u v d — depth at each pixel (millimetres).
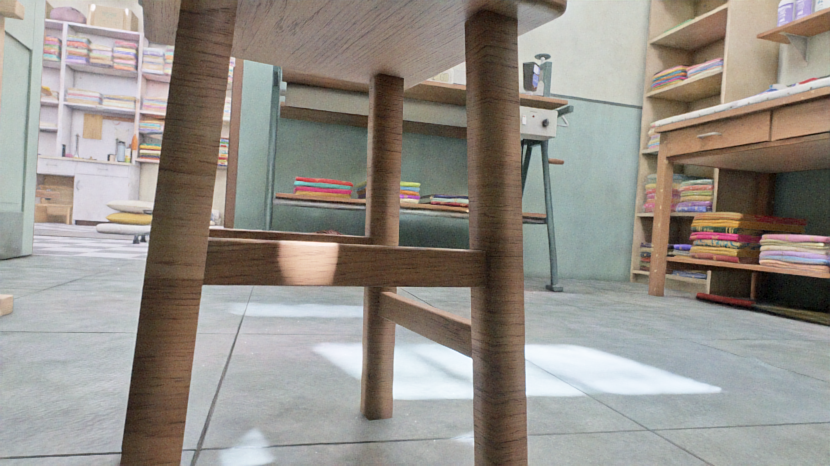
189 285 315
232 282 334
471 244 441
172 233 311
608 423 705
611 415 738
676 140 2347
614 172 3140
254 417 644
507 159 425
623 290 2606
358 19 455
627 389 873
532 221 2459
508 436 420
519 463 424
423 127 2616
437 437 620
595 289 2563
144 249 3186
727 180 2591
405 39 496
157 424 305
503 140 423
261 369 848
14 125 2137
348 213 2737
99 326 1073
